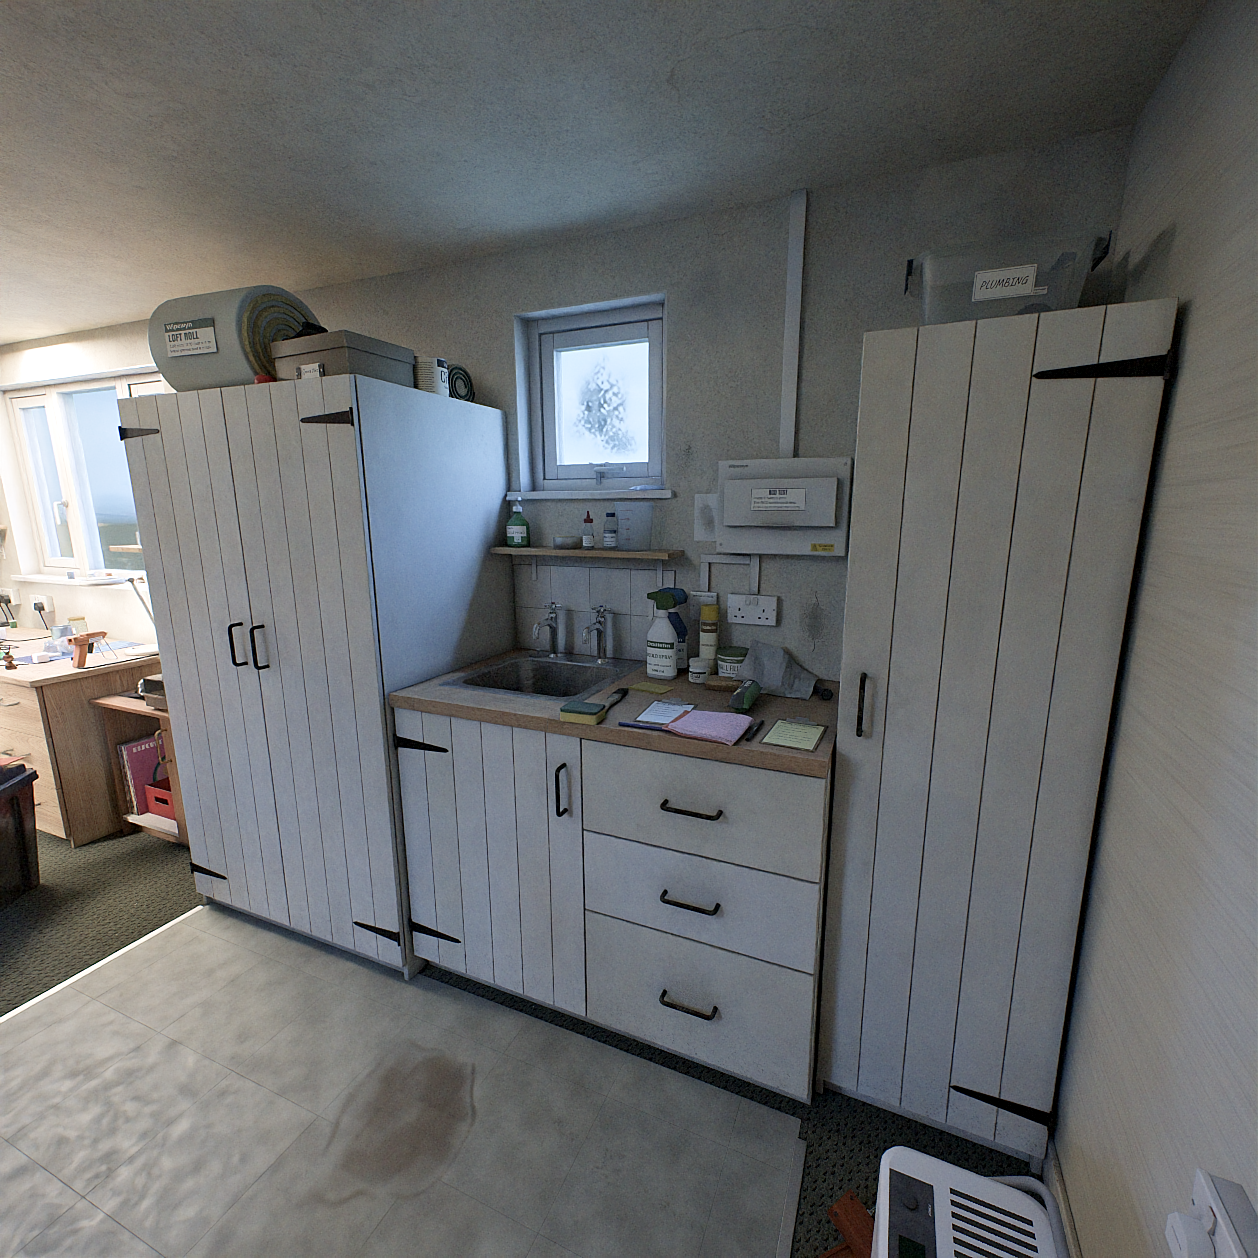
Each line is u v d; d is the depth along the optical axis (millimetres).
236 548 1751
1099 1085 1066
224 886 2088
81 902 2209
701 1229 1204
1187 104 1050
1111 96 1233
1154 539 1011
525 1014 1704
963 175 1450
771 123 1303
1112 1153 995
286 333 1839
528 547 2015
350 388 1483
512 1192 1268
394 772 1706
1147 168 1214
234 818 1994
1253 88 835
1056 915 1184
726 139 1358
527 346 2055
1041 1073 1250
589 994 1581
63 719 2490
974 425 1090
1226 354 833
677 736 1340
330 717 1726
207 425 1704
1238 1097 678
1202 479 867
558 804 1461
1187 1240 643
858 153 1414
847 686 1260
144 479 1856
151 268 2102
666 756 1365
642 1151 1346
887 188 1513
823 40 1078
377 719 1654
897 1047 1362
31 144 1402
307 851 1877
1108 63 1143
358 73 1160
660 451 1955
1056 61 1135
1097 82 1192
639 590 1966
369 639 1611
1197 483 880
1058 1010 1215
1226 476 803
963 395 1088
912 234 1510
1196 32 1045
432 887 1743
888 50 1102
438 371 1812
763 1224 1212
